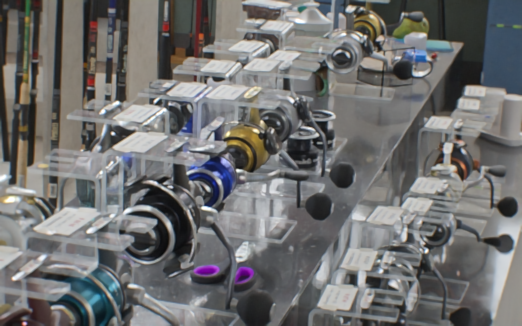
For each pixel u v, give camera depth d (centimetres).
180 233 159.6
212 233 196.7
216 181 173.1
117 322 137.2
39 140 589.9
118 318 137.0
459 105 277.6
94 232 138.9
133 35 590.9
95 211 145.7
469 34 713.1
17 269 122.4
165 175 160.7
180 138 163.1
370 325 178.0
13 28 736.8
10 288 119.7
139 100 604.2
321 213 198.4
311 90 276.5
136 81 601.3
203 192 167.6
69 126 481.2
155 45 620.1
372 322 180.2
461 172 251.4
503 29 641.4
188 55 733.0
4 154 507.1
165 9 436.8
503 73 646.8
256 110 195.0
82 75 487.3
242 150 188.6
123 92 466.2
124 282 145.0
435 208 218.2
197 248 161.8
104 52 727.6
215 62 219.6
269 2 258.9
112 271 141.7
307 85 275.8
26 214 158.5
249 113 211.0
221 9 437.2
